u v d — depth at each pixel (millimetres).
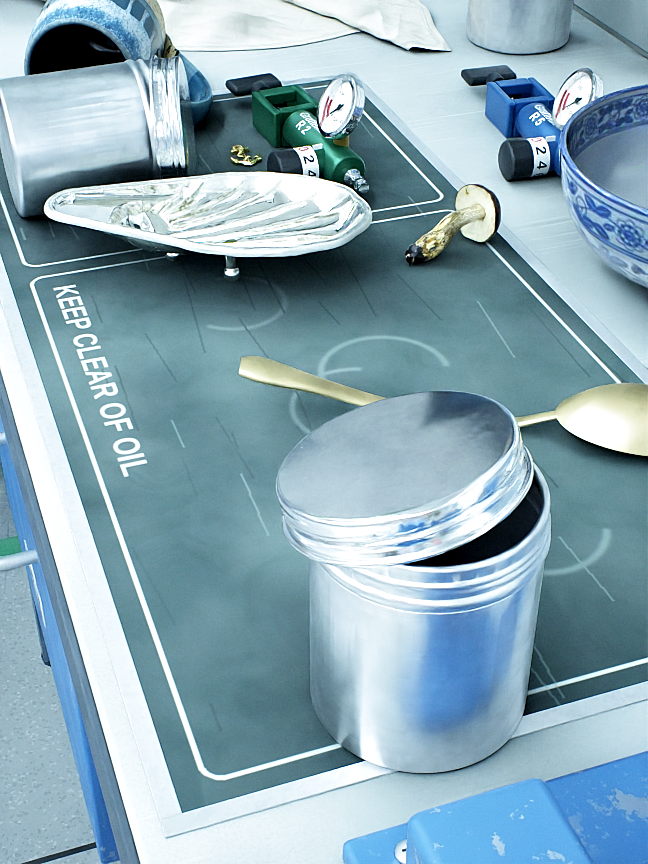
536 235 812
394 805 470
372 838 447
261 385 680
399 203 845
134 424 653
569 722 501
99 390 676
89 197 782
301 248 723
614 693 511
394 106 971
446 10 1137
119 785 479
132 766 483
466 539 420
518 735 495
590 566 570
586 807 457
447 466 433
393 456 448
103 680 517
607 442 627
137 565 570
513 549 428
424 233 813
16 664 1747
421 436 455
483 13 1047
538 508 472
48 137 776
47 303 745
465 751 475
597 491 611
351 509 425
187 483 615
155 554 576
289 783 476
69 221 751
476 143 920
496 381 683
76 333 720
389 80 1011
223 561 572
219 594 556
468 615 433
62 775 1601
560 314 737
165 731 496
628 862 440
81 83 790
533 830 360
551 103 919
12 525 1972
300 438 644
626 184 813
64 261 784
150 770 481
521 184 868
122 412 661
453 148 913
